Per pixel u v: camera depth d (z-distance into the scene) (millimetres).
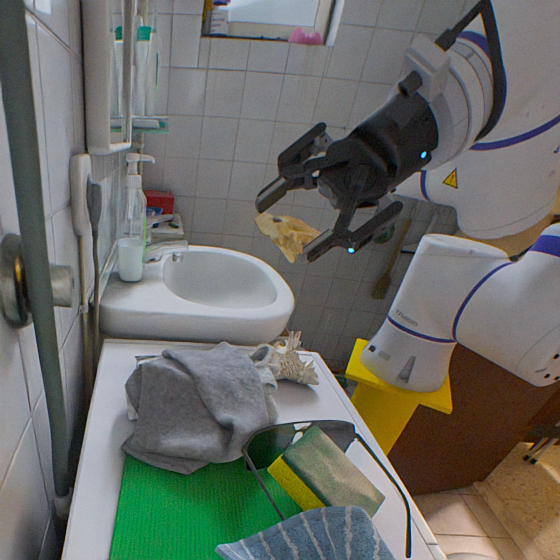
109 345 610
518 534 1402
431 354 720
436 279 640
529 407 1256
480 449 1393
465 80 268
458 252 596
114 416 473
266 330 633
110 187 767
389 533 351
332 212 1560
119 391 513
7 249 250
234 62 1233
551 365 520
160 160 1489
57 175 368
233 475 398
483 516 1478
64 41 337
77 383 593
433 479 1481
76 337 553
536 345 512
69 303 284
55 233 385
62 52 334
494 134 317
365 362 827
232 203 1584
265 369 468
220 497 376
